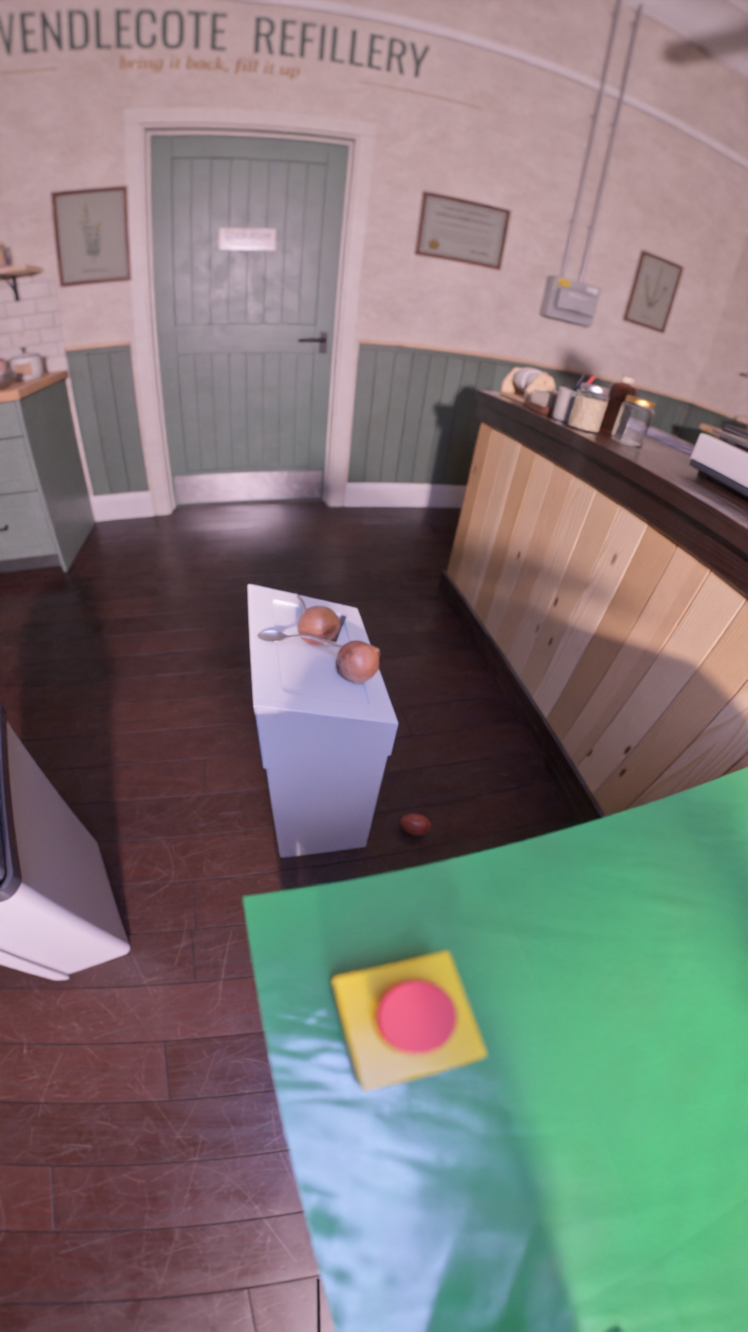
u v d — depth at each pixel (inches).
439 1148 7.23
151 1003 30.28
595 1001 10.01
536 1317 4.19
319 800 34.94
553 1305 4.35
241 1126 23.95
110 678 57.86
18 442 58.50
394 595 78.33
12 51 28.50
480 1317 4.27
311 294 74.11
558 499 46.45
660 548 34.21
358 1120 7.69
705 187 59.06
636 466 33.46
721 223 65.04
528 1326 4.06
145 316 66.72
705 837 14.11
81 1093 23.66
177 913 36.67
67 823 32.46
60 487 72.93
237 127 46.25
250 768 49.78
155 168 50.31
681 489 29.59
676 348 88.53
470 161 55.68
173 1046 27.93
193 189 54.87
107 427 80.12
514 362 87.26
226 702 56.80
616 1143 7.07
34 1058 24.80
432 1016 7.50
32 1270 13.23
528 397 50.59
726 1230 5.04
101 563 79.73
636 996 10.04
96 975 31.16
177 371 79.23
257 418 90.85
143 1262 15.27
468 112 48.66
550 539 49.02
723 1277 4.25
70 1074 24.57
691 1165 6.39
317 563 84.43
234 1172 21.22
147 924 35.44
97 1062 25.78
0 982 28.70
